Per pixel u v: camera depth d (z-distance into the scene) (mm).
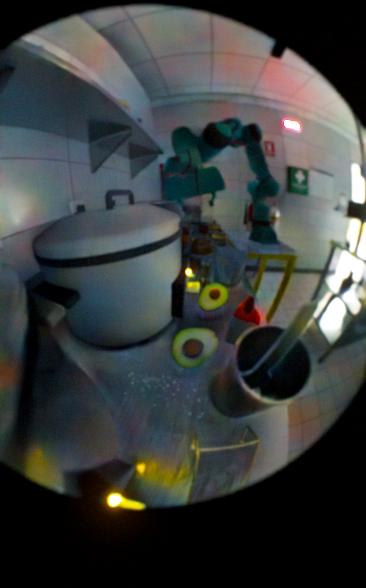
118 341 247
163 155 1698
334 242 519
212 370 194
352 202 283
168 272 247
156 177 1740
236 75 583
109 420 106
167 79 891
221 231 740
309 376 51
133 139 611
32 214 386
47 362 70
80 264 176
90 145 573
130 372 212
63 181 488
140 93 1031
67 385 77
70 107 252
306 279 1393
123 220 203
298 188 1115
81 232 182
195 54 433
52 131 352
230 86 813
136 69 711
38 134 317
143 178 1314
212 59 452
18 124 220
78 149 521
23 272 368
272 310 705
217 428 96
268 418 76
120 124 434
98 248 173
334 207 928
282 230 1490
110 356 246
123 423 123
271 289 1444
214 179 357
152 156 936
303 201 1201
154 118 1478
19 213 338
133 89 872
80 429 52
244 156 1337
